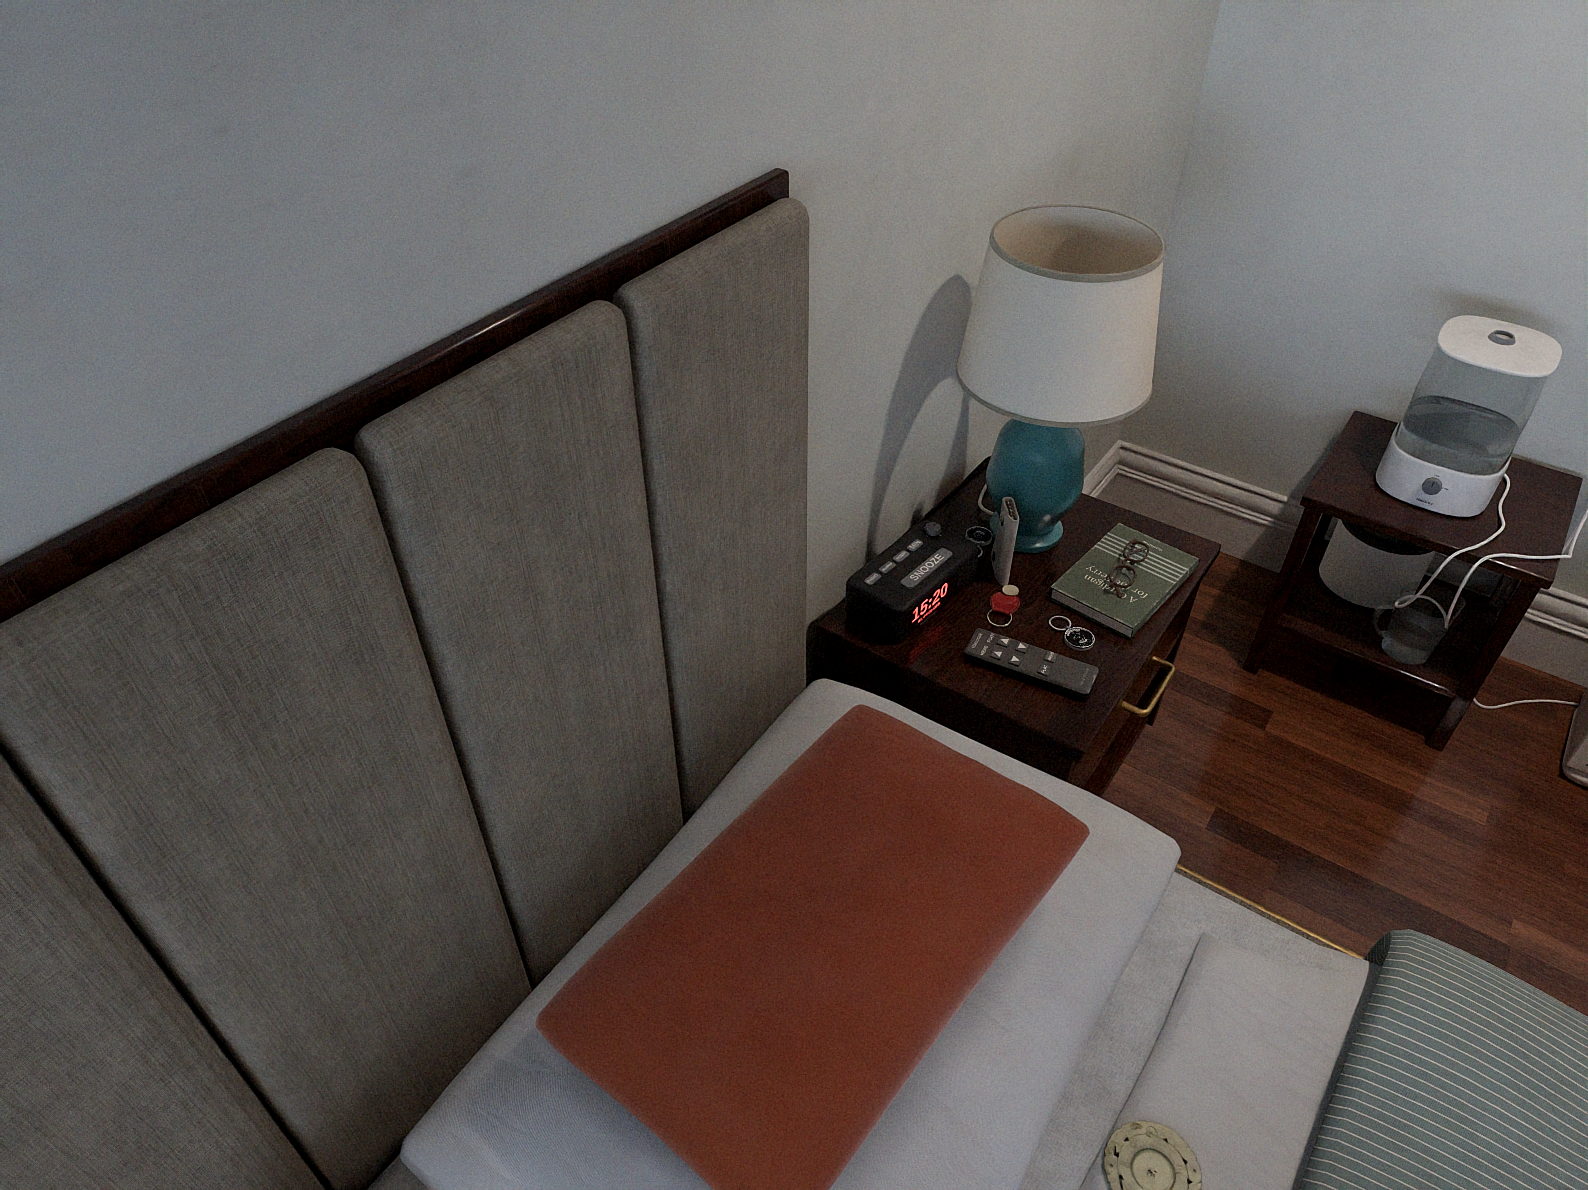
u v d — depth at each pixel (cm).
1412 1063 98.6
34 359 58.2
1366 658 209.6
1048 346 132.4
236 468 68.5
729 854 94.4
